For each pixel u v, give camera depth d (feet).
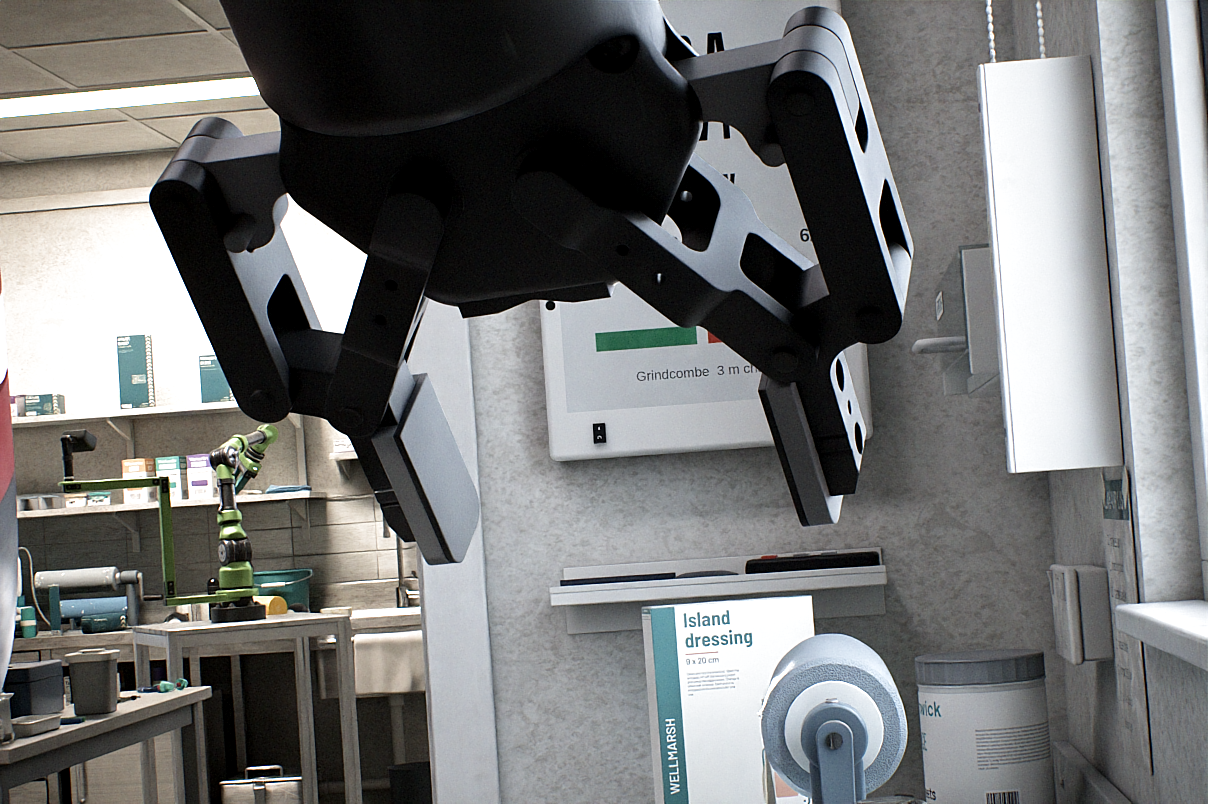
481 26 1.234
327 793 25.157
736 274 1.393
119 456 26.641
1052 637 7.112
